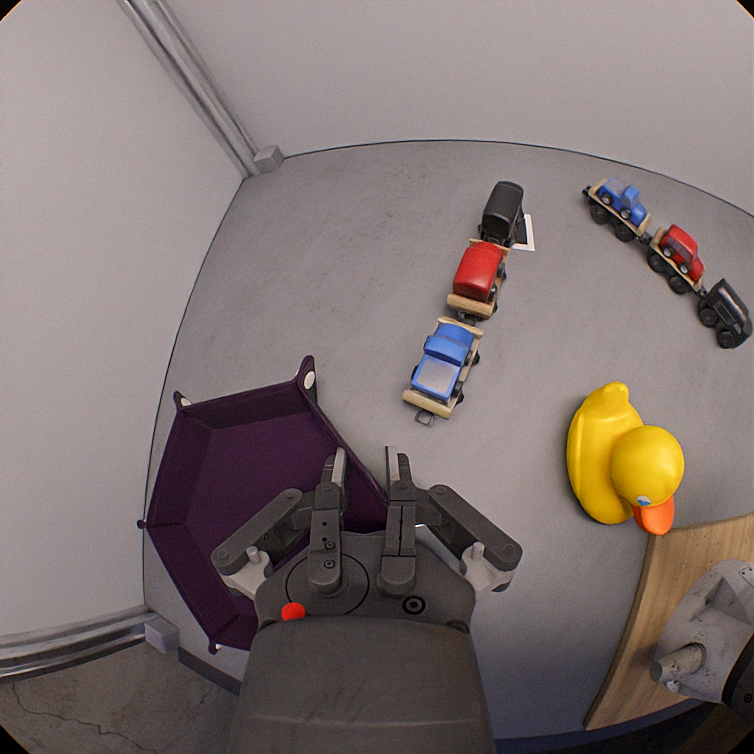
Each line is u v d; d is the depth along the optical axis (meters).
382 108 0.271
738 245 0.187
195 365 0.281
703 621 0.086
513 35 0.152
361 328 0.252
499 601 0.173
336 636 0.058
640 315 0.205
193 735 0.229
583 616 0.152
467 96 0.237
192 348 0.288
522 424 0.206
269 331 0.271
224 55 0.188
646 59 0.111
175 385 0.280
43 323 0.144
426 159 0.298
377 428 0.227
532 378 0.213
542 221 0.247
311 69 0.221
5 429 0.110
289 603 0.088
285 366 0.257
